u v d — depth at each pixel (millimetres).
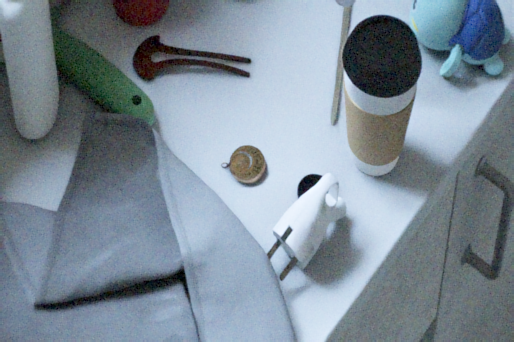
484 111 1159
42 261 1068
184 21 1214
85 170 1120
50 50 1107
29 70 1077
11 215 1080
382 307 1163
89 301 1049
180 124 1149
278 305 1029
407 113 1070
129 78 1149
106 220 1081
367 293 1071
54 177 1117
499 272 1301
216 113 1156
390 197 1108
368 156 1097
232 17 1217
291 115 1155
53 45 1170
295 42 1201
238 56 1184
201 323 1037
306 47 1198
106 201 1100
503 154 1298
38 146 1135
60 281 1046
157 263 1049
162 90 1169
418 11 1173
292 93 1169
